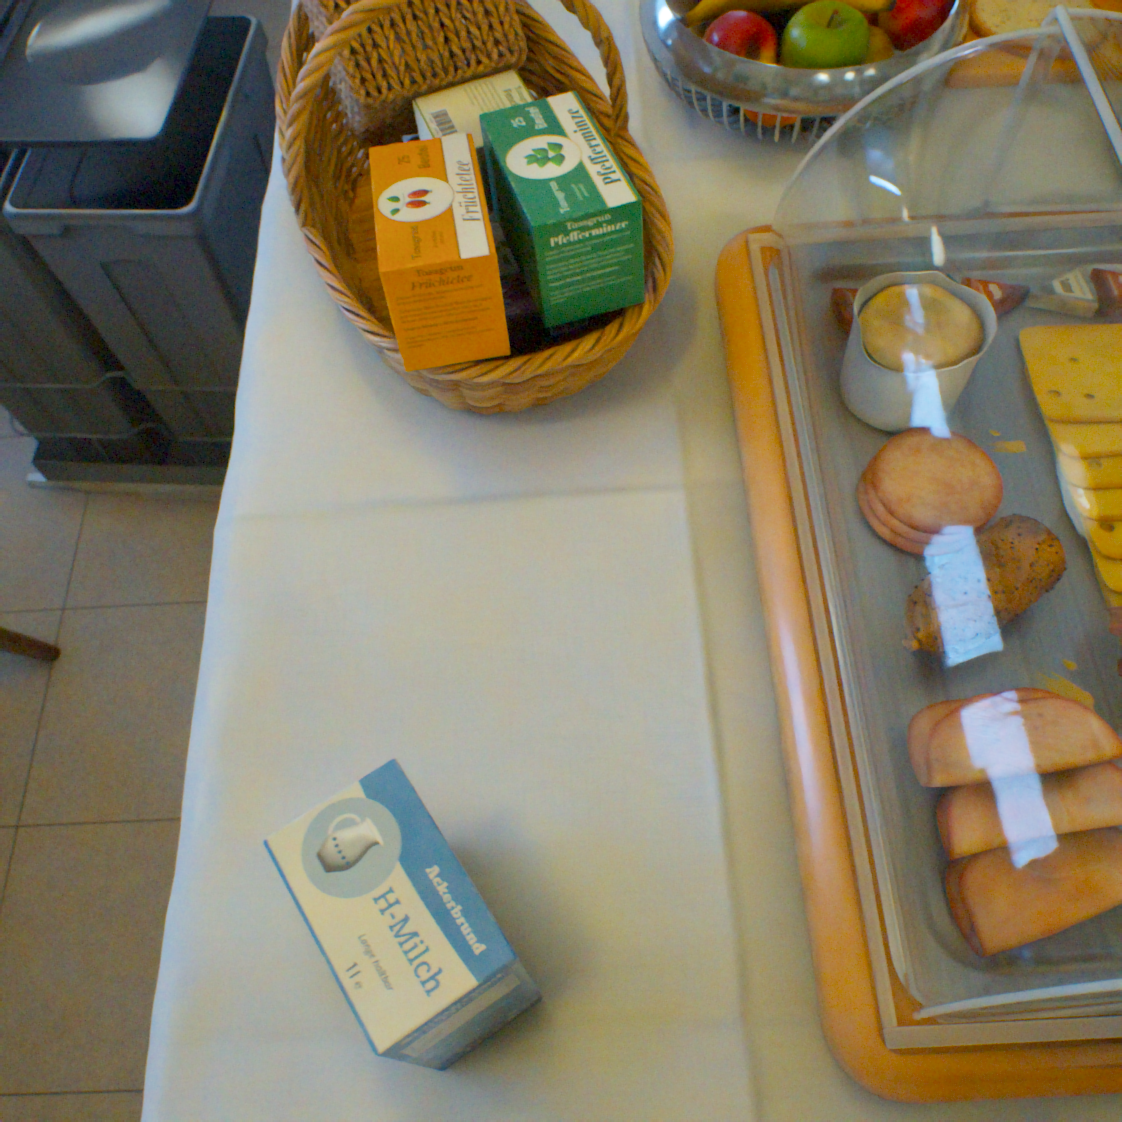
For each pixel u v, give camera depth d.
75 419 1.486
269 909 0.581
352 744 0.626
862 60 0.768
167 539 1.589
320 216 0.766
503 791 0.608
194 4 1.122
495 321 0.609
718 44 0.778
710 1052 0.535
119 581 1.557
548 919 0.571
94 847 1.363
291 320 0.793
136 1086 1.221
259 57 1.249
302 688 0.646
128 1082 1.224
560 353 0.631
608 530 0.689
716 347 0.760
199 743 0.636
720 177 0.845
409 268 0.570
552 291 0.620
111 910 1.323
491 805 0.604
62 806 1.392
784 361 0.691
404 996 0.397
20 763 1.425
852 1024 0.498
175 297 1.221
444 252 0.574
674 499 0.698
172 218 1.098
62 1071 1.233
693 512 0.692
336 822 0.431
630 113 0.888
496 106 0.692
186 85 1.341
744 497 0.696
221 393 1.403
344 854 0.425
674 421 0.728
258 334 0.791
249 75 1.221
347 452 0.731
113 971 1.286
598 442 0.724
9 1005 1.272
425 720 0.631
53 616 1.534
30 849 1.366
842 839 0.535
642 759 0.613
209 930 0.577
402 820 0.430
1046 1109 0.515
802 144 0.859
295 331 0.788
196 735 0.641
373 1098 0.532
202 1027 0.553
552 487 0.708
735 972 0.553
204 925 0.579
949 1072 0.483
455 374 0.634
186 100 1.361
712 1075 0.530
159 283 1.205
